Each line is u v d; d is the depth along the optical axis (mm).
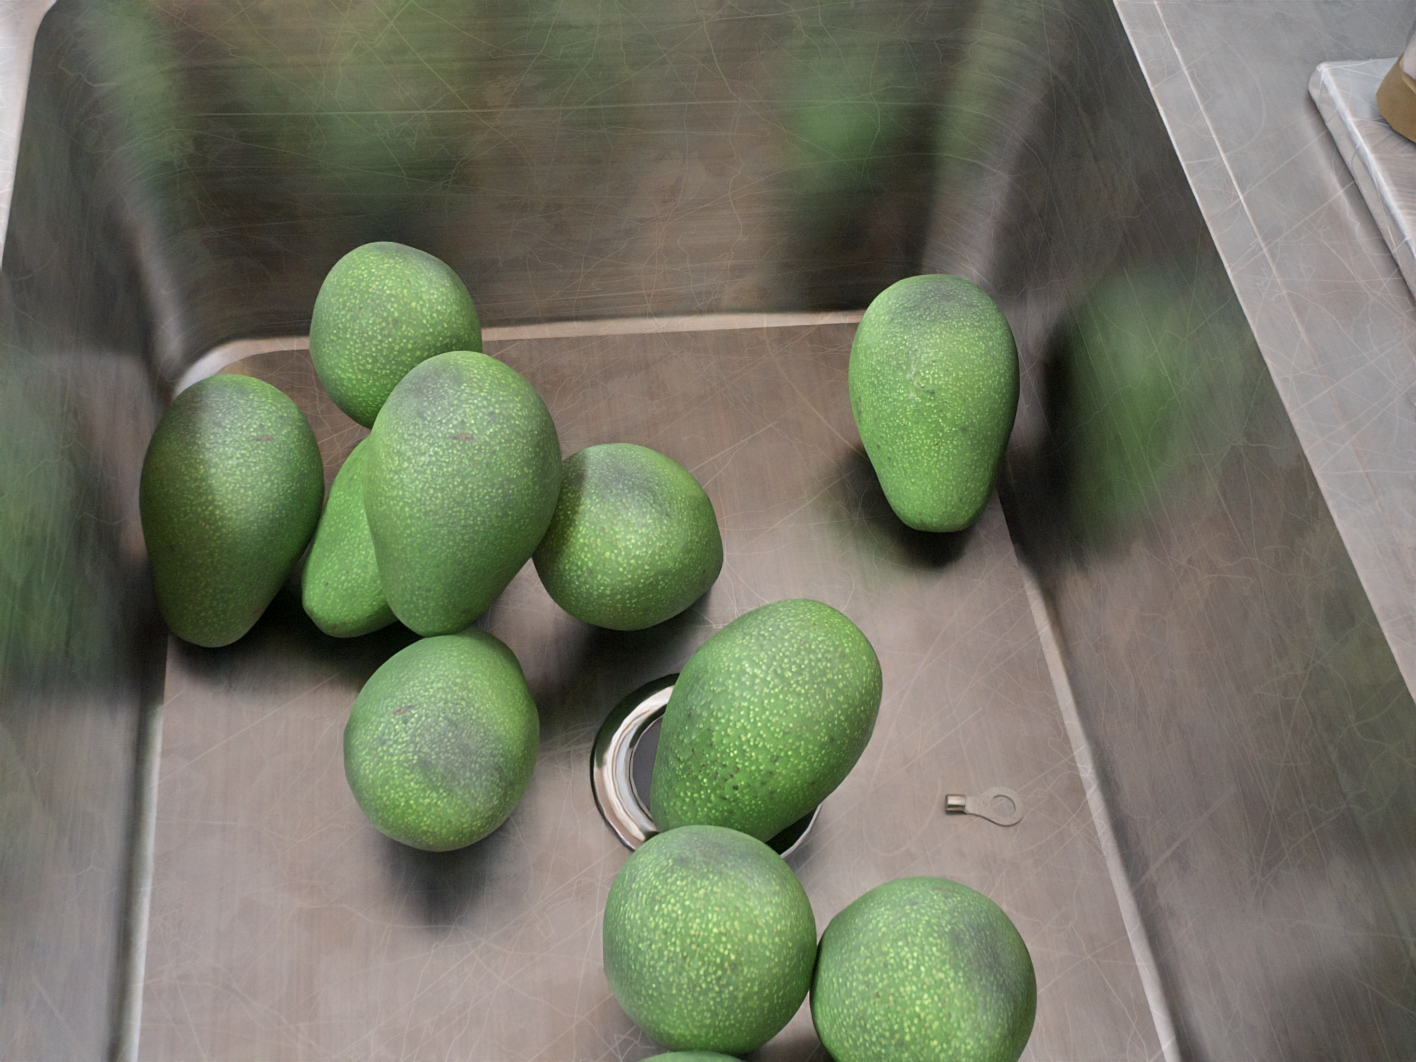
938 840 583
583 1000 546
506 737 532
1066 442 619
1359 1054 445
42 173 538
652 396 697
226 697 607
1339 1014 453
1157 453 547
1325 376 474
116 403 603
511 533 533
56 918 483
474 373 525
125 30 583
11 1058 437
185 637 605
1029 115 632
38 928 466
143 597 617
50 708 494
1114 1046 543
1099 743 598
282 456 580
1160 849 554
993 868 577
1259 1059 496
